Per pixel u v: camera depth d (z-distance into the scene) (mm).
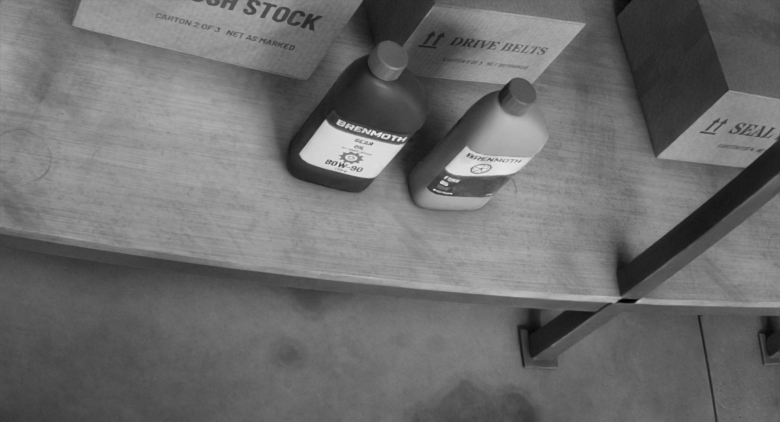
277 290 1447
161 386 1307
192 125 1285
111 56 1308
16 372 1255
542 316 1555
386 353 1437
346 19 1287
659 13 1563
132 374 1304
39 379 1260
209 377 1335
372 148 1221
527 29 1394
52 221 1148
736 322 1669
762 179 1122
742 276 1426
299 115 1346
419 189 1302
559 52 1449
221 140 1286
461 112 1438
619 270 1349
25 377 1255
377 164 1247
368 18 1487
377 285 1263
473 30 1380
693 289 1380
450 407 1412
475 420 1410
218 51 1341
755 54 1454
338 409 1361
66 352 1294
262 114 1329
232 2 1271
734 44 1448
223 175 1257
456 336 1488
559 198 1402
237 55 1346
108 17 1300
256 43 1327
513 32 1396
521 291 1290
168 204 1209
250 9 1279
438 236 1301
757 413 1559
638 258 1316
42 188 1169
